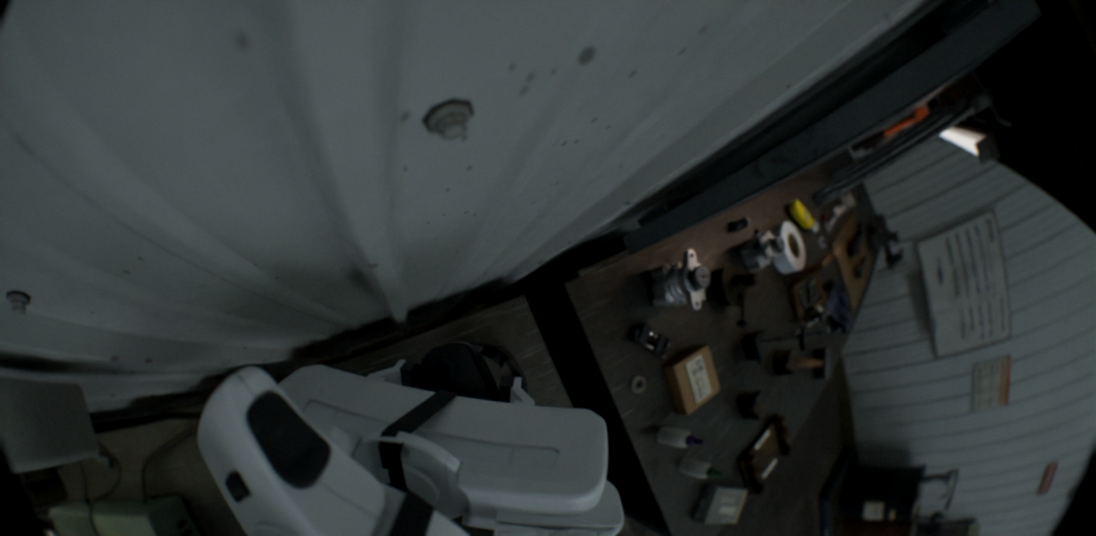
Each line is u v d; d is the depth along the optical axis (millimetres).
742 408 649
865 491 1532
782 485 1733
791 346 809
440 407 165
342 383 172
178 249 77
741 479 600
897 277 1766
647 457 539
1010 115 148
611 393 558
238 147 66
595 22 87
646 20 88
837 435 2193
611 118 161
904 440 1591
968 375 1077
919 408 1510
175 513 166
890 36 153
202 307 138
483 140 133
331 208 113
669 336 644
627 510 698
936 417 1320
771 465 633
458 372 221
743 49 131
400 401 170
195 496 228
